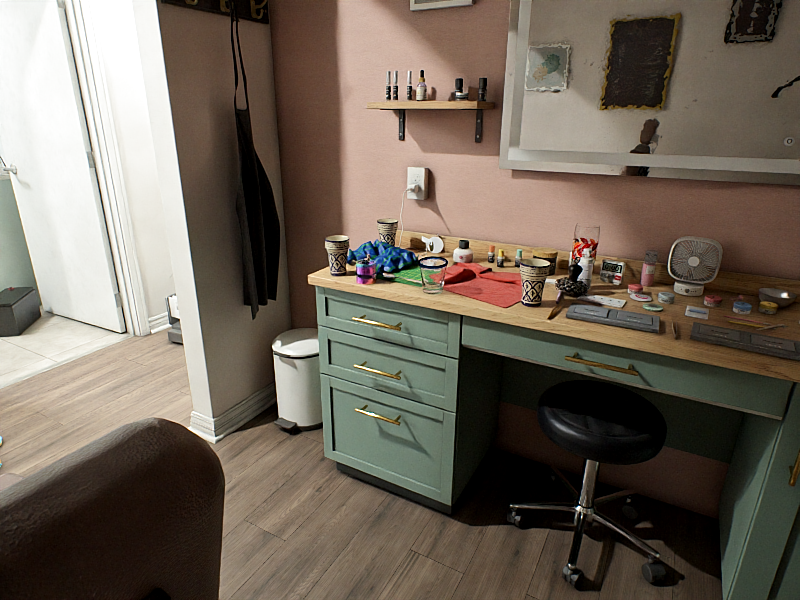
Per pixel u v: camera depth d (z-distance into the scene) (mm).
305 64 1995
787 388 1092
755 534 1214
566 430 1406
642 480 1818
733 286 1487
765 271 1451
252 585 1481
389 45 1803
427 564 1552
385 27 1791
